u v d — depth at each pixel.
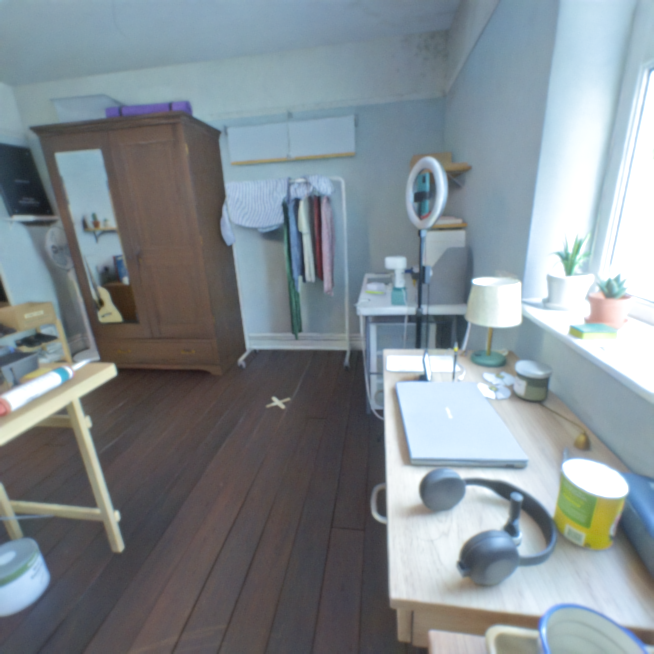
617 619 0.419
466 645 0.369
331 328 3.272
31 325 2.890
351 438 1.984
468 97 1.925
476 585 0.465
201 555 1.329
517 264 1.245
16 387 1.041
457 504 0.583
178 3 2.002
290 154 2.775
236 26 2.267
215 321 2.794
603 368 0.698
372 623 1.079
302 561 1.285
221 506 1.554
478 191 1.733
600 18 0.947
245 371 2.947
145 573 1.271
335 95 2.664
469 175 1.906
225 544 1.369
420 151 2.698
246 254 3.167
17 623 1.130
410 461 0.705
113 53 2.533
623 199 1.009
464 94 2.015
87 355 3.413
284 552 1.324
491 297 1.025
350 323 3.228
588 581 0.463
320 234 2.621
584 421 0.839
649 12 0.890
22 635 1.095
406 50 2.508
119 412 2.396
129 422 2.265
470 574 0.447
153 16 2.113
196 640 1.058
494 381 1.004
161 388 2.717
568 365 0.909
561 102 1.018
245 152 2.820
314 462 1.805
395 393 0.975
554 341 0.982
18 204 2.984
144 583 1.236
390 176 2.785
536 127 1.092
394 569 0.492
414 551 0.517
